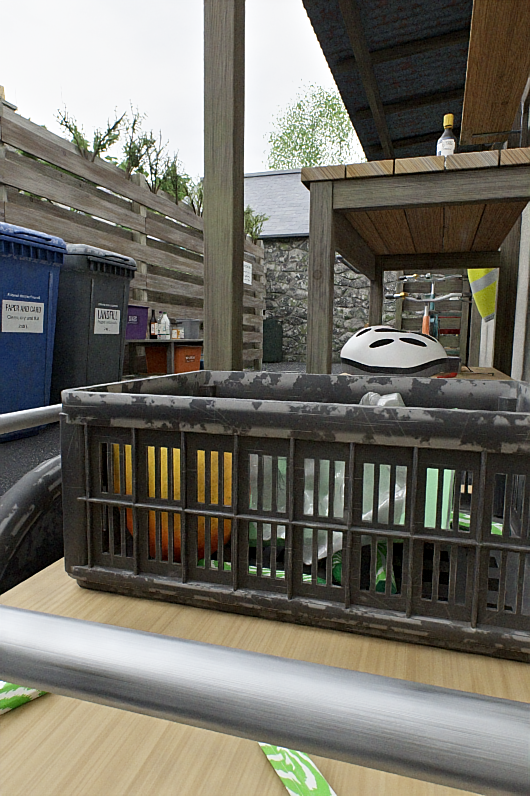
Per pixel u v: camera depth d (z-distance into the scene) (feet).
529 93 5.927
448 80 11.304
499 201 3.447
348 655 1.176
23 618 0.403
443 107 12.679
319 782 0.776
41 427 9.070
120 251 15.158
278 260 36.619
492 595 1.380
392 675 1.109
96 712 0.989
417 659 1.165
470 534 1.154
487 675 1.113
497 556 1.629
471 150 15.737
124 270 10.641
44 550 1.834
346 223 4.822
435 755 0.302
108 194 15.119
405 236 5.685
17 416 1.435
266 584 1.304
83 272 9.602
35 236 8.022
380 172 3.562
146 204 16.344
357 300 35.256
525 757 0.291
